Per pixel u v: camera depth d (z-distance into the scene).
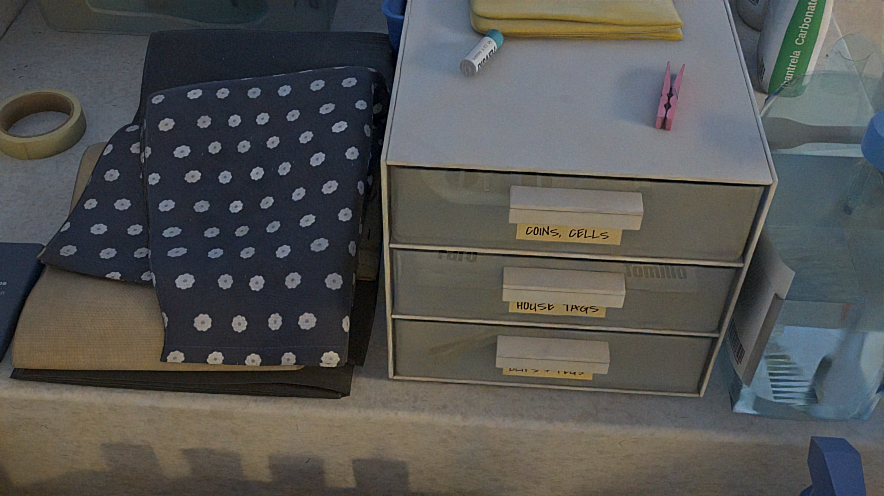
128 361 0.808
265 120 0.924
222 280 0.814
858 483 0.666
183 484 0.910
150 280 0.833
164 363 0.806
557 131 0.683
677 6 0.804
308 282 0.793
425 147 0.668
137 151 0.941
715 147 0.673
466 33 0.770
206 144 0.925
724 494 0.863
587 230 0.690
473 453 0.842
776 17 1.091
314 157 0.875
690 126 0.689
